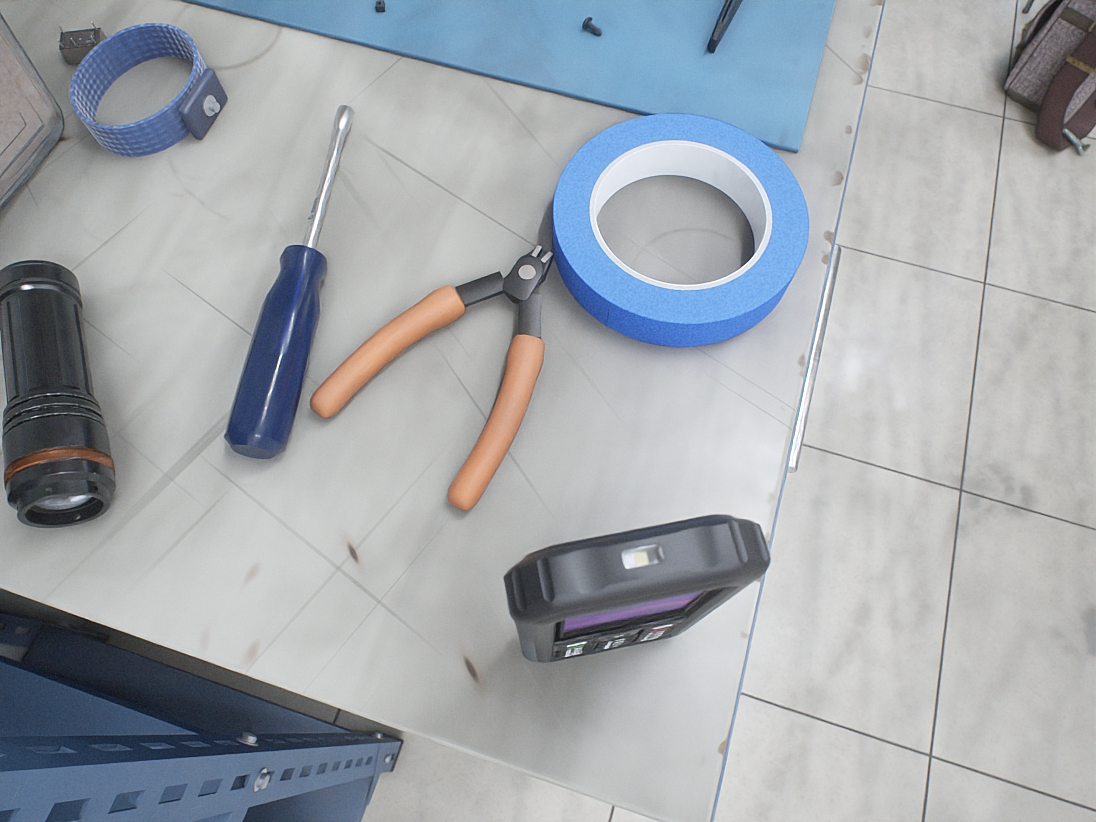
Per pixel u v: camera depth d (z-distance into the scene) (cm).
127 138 36.4
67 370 30.1
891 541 116.6
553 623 18.4
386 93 39.3
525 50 40.1
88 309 34.2
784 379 33.1
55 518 29.5
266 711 97.4
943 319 131.8
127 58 39.3
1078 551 116.2
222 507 30.7
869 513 118.3
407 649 28.6
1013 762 104.8
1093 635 111.4
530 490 31.1
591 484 31.2
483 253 35.5
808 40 40.5
